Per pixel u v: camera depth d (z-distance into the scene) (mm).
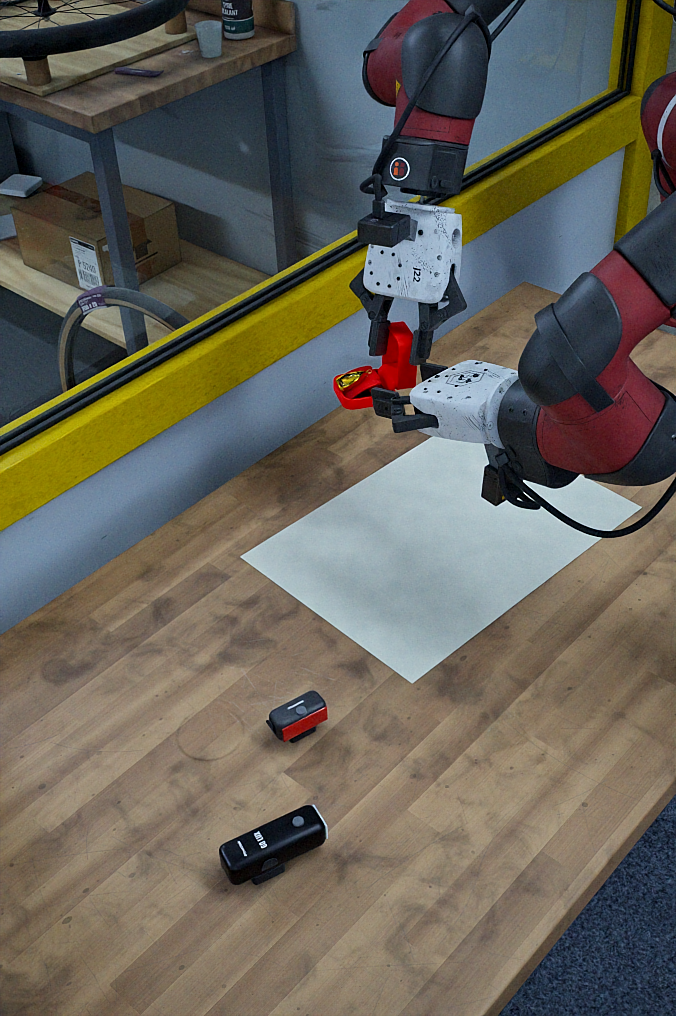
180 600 1414
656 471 1046
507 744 1227
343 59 2743
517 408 1132
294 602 1402
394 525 1501
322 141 2924
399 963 1046
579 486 1545
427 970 1040
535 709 1261
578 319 958
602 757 1209
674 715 1247
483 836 1142
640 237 946
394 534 1488
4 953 1070
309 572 1440
